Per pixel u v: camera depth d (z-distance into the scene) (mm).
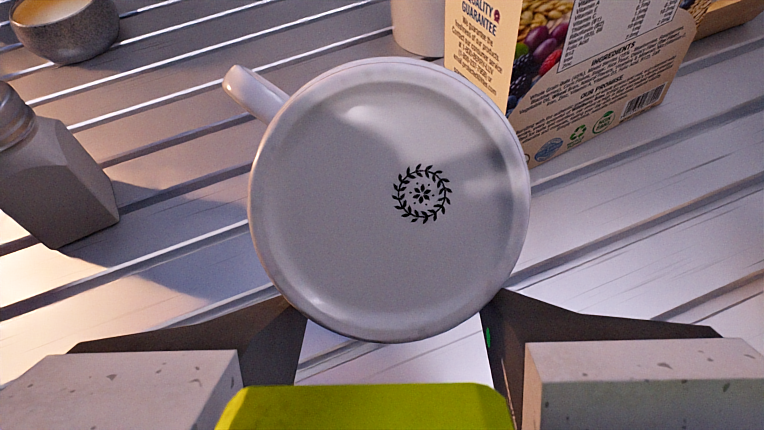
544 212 284
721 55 357
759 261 253
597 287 253
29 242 314
